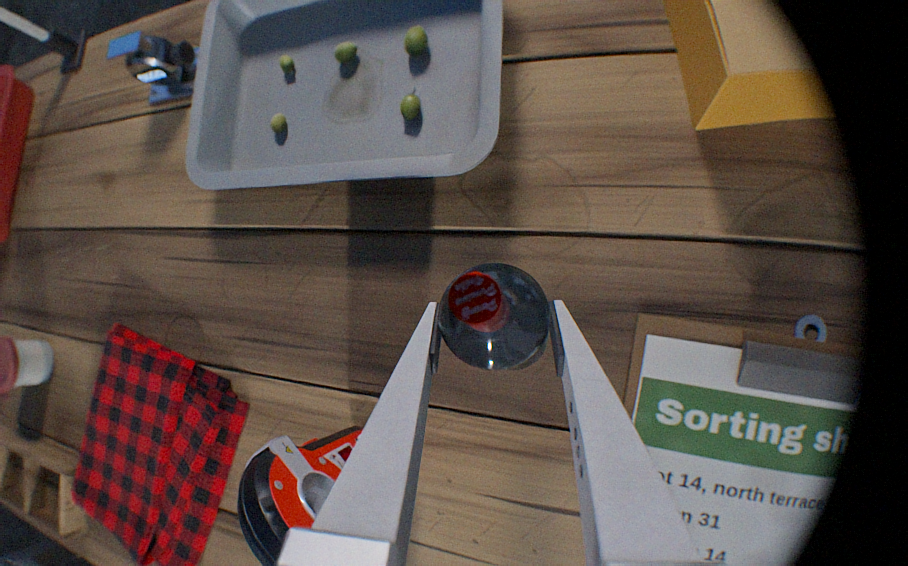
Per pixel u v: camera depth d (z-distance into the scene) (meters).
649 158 0.297
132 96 0.529
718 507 0.260
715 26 0.216
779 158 0.260
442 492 0.343
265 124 0.433
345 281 0.390
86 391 0.529
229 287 0.443
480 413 0.338
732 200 0.273
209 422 0.420
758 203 0.266
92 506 0.474
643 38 0.300
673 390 0.279
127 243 0.512
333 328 0.392
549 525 0.309
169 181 0.489
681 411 0.276
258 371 0.423
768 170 0.264
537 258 0.325
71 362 0.545
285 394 0.409
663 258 0.290
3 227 0.617
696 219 0.283
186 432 0.435
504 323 0.145
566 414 0.310
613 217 0.306
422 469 0.351
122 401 0.469
